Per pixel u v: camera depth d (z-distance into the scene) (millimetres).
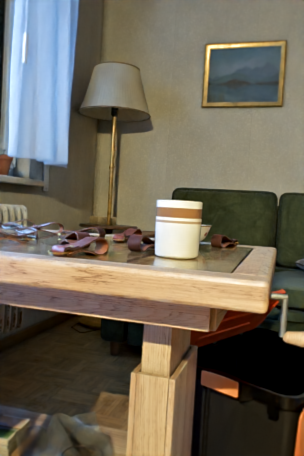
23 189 2283
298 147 2741
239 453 1181
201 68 2893
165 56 2958
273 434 1102
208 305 575
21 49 1837
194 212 753
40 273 641
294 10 2723
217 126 2876
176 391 815
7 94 2227
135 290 601
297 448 1044
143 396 815
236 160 2849
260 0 2777
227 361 1532
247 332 1648
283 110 2759
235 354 1570
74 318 2895
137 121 2920
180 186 2956
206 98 2879
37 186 2410
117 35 3047
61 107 2261
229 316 1419
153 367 824
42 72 1937
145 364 829
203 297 575
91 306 730
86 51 2859
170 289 587
